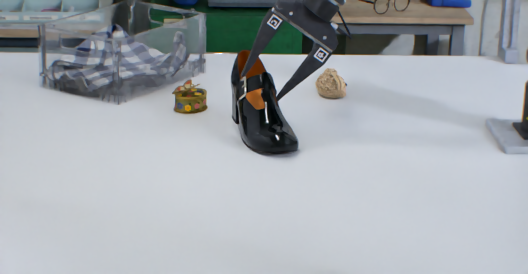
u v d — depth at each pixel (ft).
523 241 5.888
